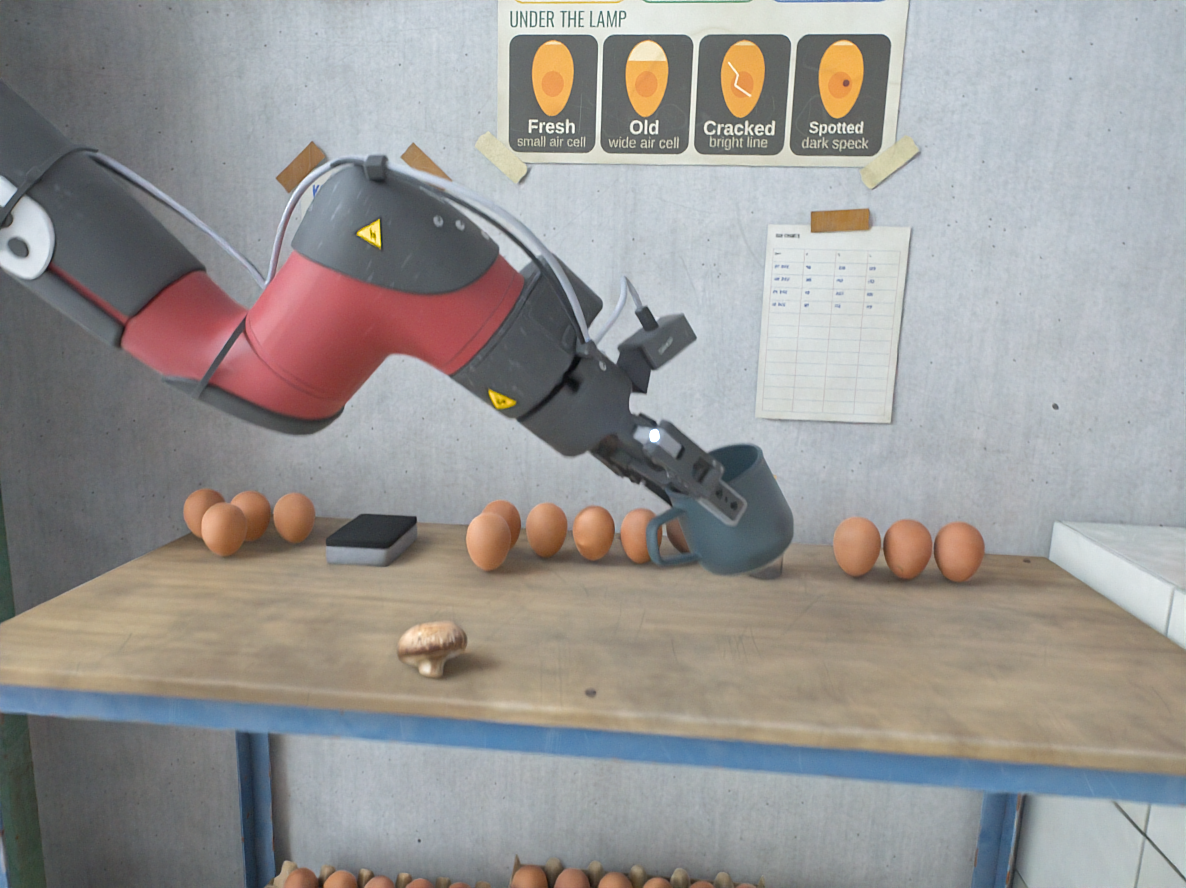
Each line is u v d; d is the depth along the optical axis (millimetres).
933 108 776
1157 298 789
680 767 934
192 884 1032
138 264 463
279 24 820
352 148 837
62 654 548
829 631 624
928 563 799
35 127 453
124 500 939
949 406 827
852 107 781
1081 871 774
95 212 456
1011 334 808
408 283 438
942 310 810
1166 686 548
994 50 761
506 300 465
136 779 1010
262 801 971
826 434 845
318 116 834
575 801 956
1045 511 838
